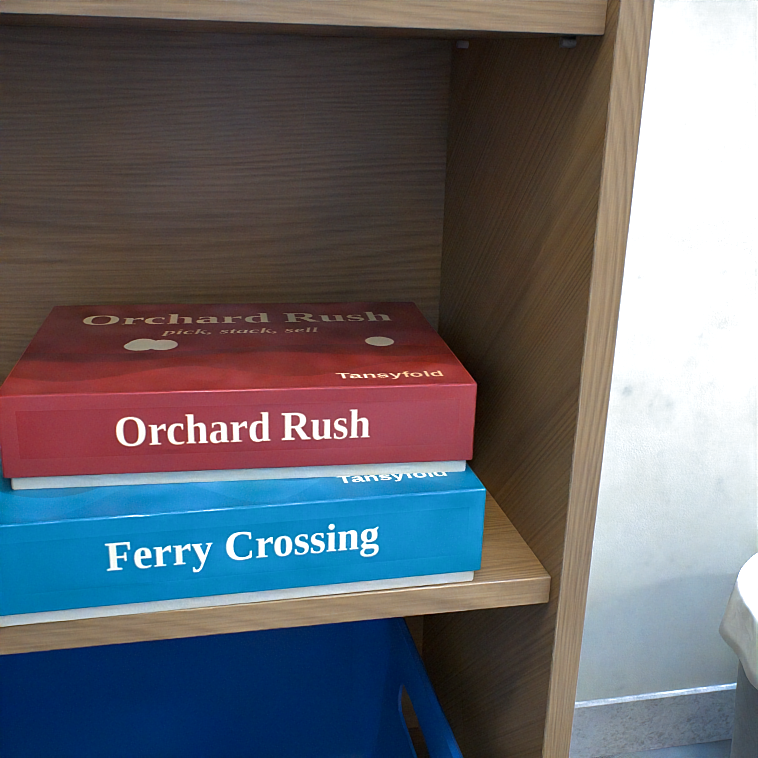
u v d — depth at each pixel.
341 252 0.750
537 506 0.583
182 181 0.707
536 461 0.582
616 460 0.891
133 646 0.799
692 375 0.879
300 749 0.856
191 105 0.691
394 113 0.724
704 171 0.815
